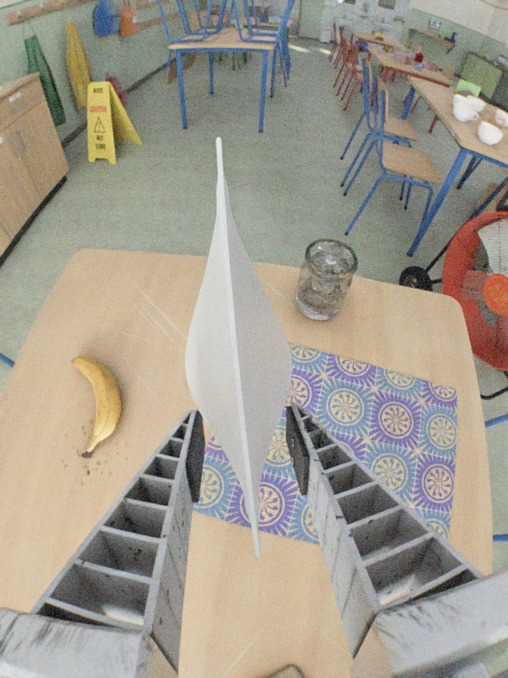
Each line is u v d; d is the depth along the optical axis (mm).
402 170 1367
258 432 54
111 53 2297
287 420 113
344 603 54
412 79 1525
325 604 327
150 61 3110
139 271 551
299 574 344
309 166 2112
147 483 75
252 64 3685
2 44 1081
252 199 1859
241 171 2019
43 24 1300
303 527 372
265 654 293
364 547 62
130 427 419
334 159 2201
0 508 342
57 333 480
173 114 2535
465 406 464
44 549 327
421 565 56
